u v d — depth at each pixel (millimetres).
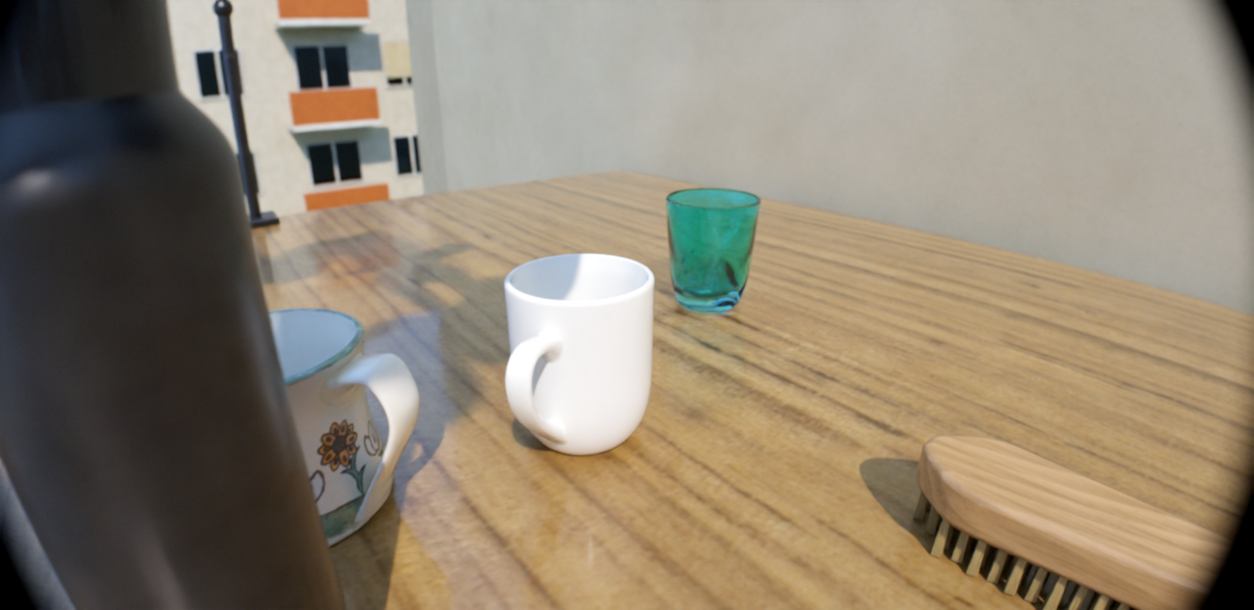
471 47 1886
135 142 102
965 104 750
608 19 1305
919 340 464
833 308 530
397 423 250
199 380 118
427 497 294
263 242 758
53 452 101
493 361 436
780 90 984
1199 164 548
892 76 823
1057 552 203
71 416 100
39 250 91
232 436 126
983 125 737
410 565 251
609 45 1322
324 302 552
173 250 109
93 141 96
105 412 104
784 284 591
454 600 234
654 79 1227
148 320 107
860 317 510
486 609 230
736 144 1087
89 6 94
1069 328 480
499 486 303
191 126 116
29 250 90
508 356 444
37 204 89
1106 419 346
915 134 815
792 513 282
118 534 110
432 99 2250
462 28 1912
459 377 414
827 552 257
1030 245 721
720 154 1124
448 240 757
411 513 283
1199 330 466
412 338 475
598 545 264
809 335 476
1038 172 695
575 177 1213
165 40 115
